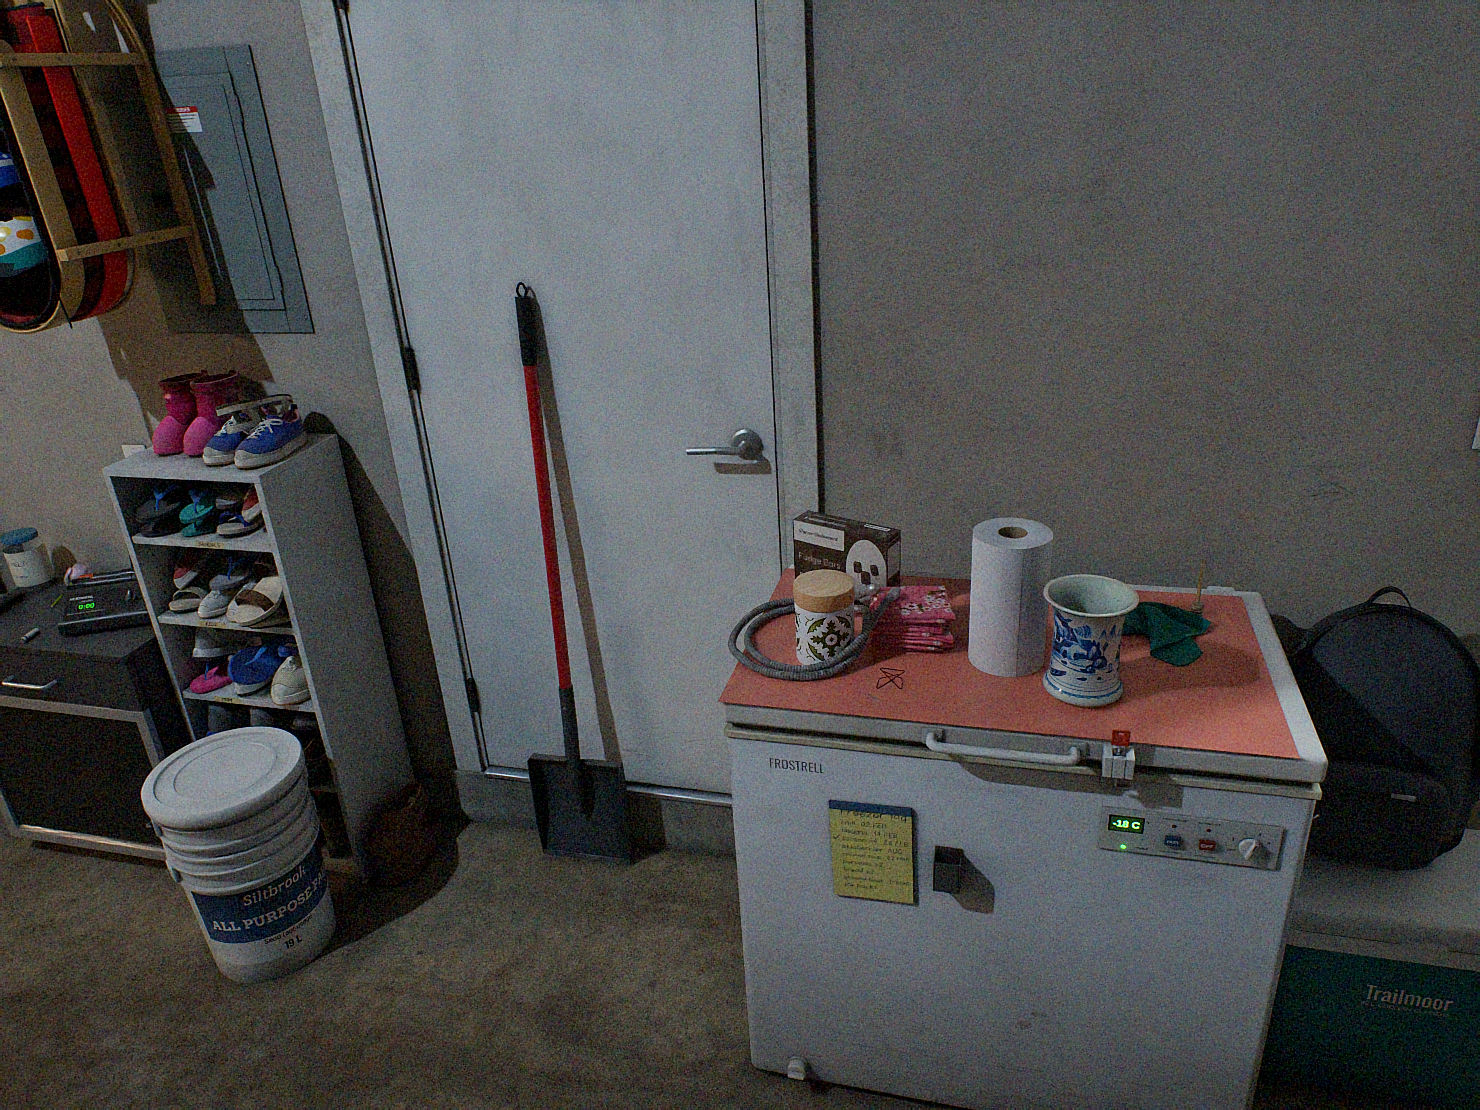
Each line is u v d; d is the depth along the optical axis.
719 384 2.134
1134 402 1.937
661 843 2.671
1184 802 1.550
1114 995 1.733
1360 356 1.807
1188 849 1.577
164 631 2.441
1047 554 1.631
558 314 2.161
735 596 2.333
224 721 2.534
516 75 1.981
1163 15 1.676
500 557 2.455
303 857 2.310
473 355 2.252
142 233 2.172
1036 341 1.937
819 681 1.722
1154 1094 1.800
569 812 2.627
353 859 2.601
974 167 1.841
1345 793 1.782
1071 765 1.527
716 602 2.352
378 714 2.622
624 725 2.568
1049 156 1.803
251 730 2.386
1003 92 1.781
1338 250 1.749
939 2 1.750
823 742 1.671
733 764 1.740
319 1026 2.219
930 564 2.178
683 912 2.461
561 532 2.382
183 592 2.490
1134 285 1.853
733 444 2.171
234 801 2.147
